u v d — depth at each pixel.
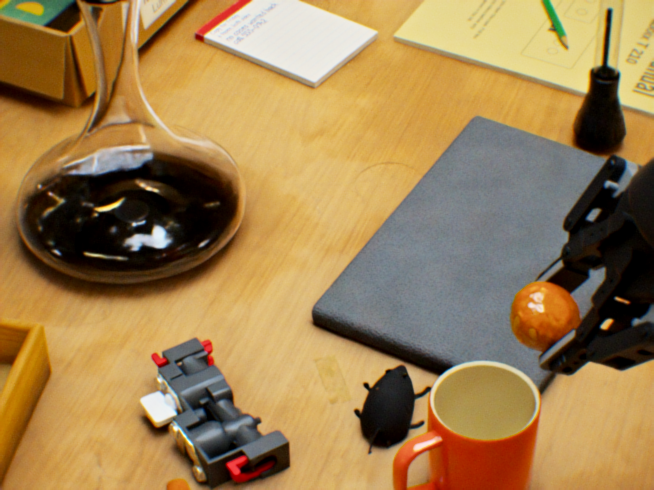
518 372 1.212
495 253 1.415
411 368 1.345
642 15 1.706
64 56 1.562
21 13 1.673
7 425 1.255
